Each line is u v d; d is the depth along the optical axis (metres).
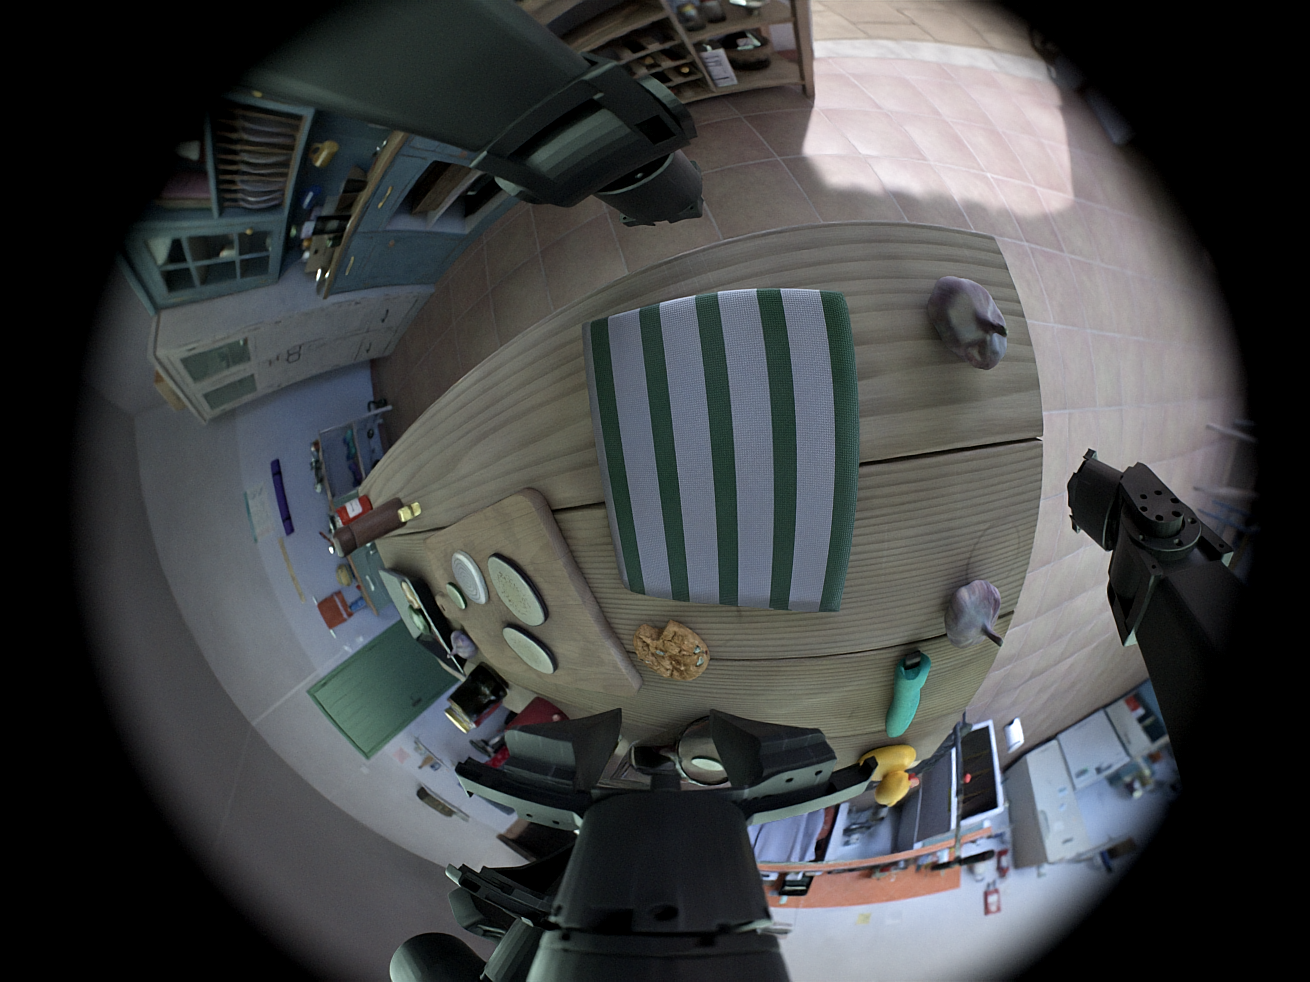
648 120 0.064
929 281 0.104
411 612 0.600
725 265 0.157
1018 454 0.106
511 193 0.074
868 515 0.176
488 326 1.290
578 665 0.323
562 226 0.970
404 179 0.350
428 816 1.149
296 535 1.184
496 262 1.146
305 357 0.844
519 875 0.058
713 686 0.279
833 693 0.229
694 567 0.220
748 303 0.150
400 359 1.736
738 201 0.718
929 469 0.148
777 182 0.623
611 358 0.192
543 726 0.101
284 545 1.038
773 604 0.206
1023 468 0.105
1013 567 0.123
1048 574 0.526
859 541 0.183
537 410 0.247
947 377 0.123
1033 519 0.106
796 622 0.221
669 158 0.090
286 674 0.663
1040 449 0.090
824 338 0.141
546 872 0.069
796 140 0.470
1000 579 0.132
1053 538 0.495
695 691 0.291
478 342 1.348
